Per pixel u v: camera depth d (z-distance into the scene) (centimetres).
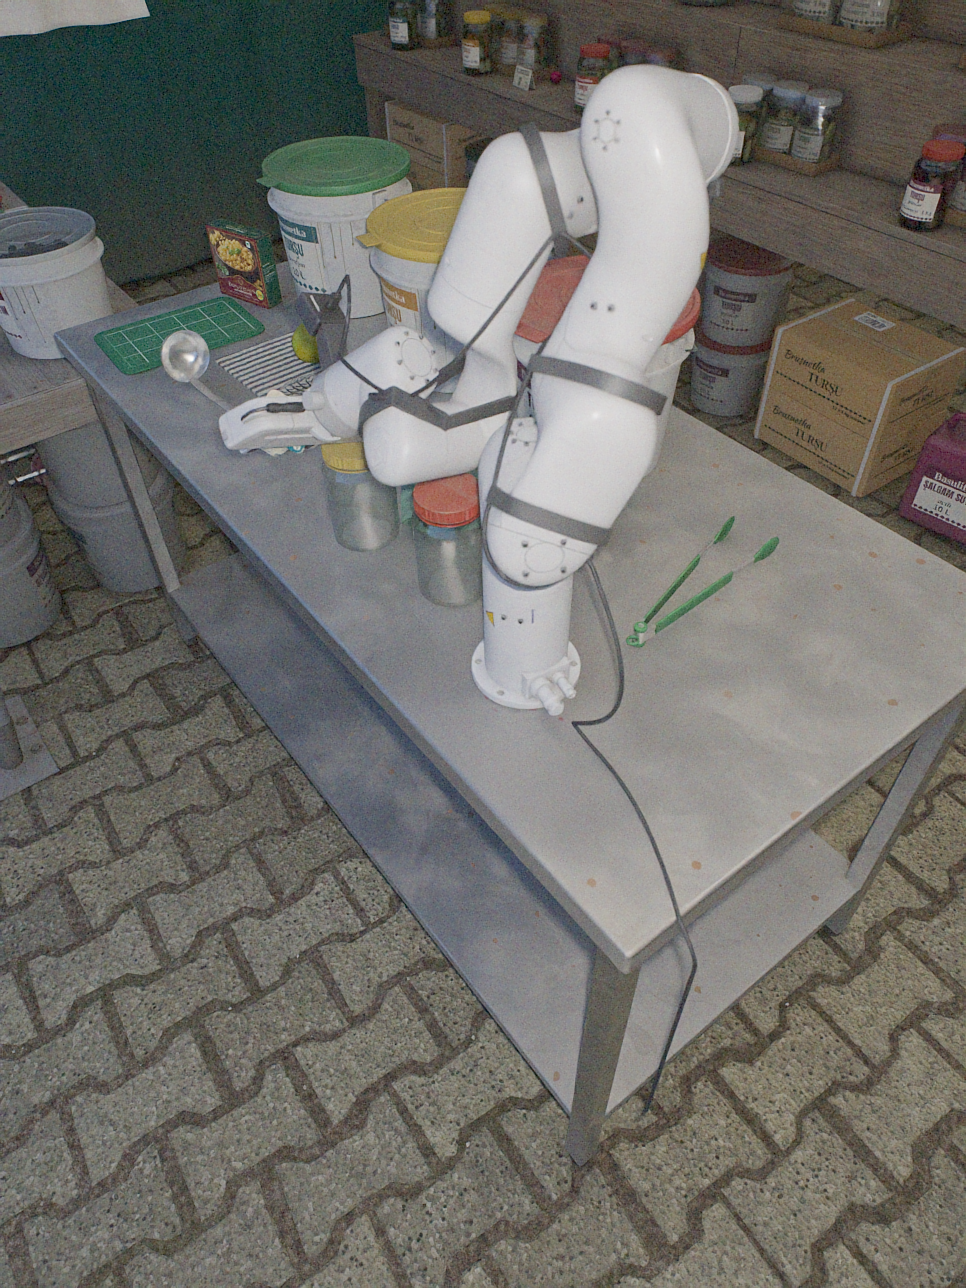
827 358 246.3
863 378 239.8
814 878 154.6
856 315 259.9
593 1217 136.0
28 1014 159.1
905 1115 145.0
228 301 172.5
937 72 205.9
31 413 186.2
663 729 98.7
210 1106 148.0
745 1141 142.8
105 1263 133.3
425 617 111.6
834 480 262.3
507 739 98.1
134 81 321.7
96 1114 147.4
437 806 166.2
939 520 241.7
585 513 74.8
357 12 354.3
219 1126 145.8
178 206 355.6
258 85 348.1
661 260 67.3
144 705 208.5
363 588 115.6
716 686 102.9
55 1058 153.6
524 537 76.5
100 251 191.2
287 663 192.0
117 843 183.2
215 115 344.3
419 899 153.2
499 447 82.9
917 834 180.9
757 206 234.2
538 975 143.6
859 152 228.4
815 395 254.8
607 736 98.2
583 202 76.2
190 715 206.4
